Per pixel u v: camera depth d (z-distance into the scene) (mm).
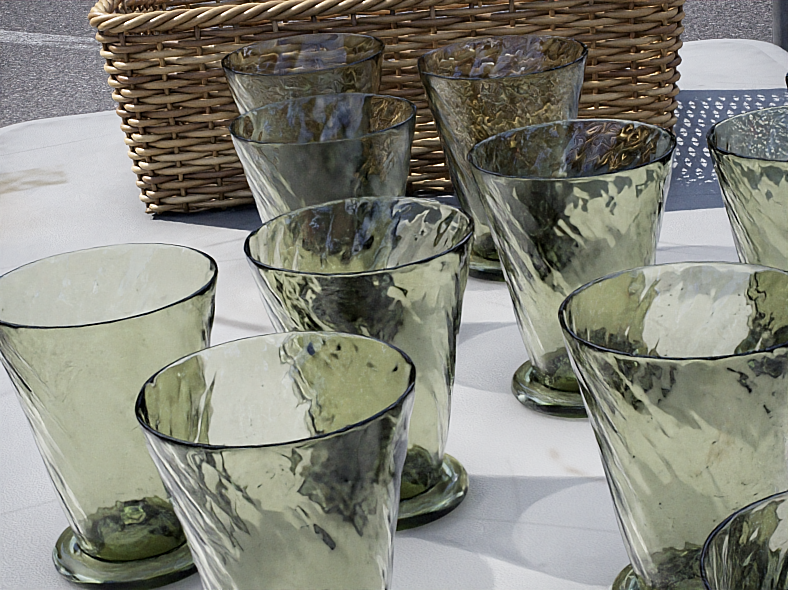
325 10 1089
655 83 1112
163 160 1134
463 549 723
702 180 1124
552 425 821
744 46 1421
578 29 1095
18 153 1328
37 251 1116
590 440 803
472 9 1087
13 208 1203
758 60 1378
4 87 4795
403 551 726
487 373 881
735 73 1350
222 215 1148
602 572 696
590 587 687
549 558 710
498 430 821
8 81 4854
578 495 756
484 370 885
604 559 705
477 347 912
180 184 1139
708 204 1082
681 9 1111
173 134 1127
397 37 1098
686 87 1326
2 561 749
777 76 1331
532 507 750
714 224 1048
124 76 1115
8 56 5138
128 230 1138
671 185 1121
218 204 1145
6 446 854
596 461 783
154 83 1112
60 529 771
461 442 813
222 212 1154
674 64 1115
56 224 1163
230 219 1139
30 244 1130
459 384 872
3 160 1314
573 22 1092
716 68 1368
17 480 819
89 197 1211
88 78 4801
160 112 1120
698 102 1287
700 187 1112
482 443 810
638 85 1107
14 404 900
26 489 810
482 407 845
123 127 1137
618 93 1112
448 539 732
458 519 746
